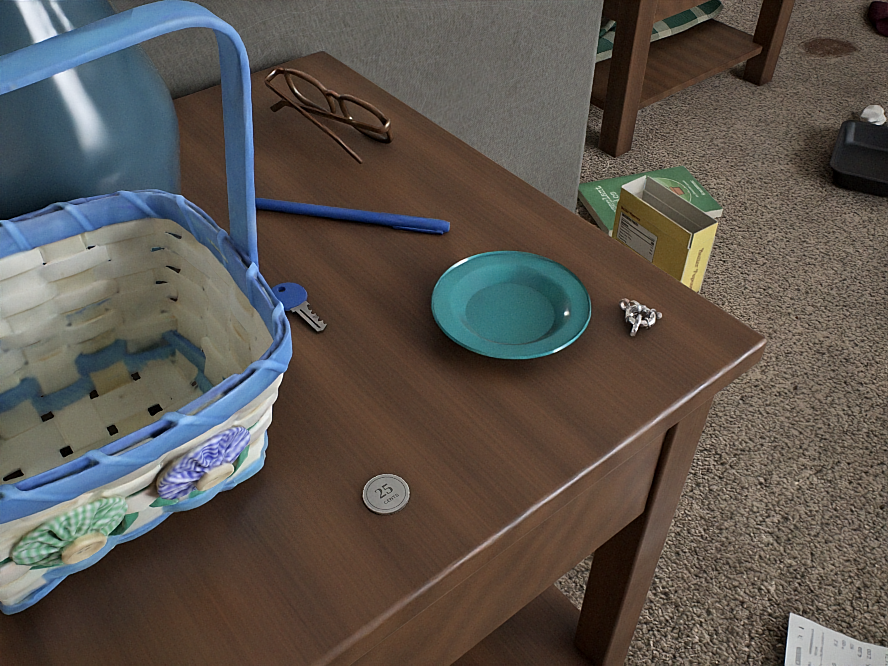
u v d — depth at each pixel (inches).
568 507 20.20
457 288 20.96
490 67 39.04
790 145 69.58
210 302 17.35
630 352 20.04
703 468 45.76
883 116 71.14
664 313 21.03
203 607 15.31
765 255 59.11
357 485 17.26
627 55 62.24
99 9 17.50
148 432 12.73
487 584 19.60
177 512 16.78
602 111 73.58
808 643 38.03
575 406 18.81
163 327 18.62
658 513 24.62
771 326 53.87
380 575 15.78
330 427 18.37
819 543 42.40
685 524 43.20
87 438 17.84
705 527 43.07
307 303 21.12
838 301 55.61
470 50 37.63
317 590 15.56
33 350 17.16
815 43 83.22
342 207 24.28
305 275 22.08
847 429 47.75
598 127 71.62
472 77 38.65
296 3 32.07
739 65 79.86
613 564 27.09
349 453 17.85
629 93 64.35
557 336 19.65
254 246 15.60
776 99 75.14
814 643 38.04
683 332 20.54
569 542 21.63
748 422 48.11
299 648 14.76
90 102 17.27
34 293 16.56
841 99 75.16
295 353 20.00
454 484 17.28
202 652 14.70
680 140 70.13
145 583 15.66
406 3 34.58
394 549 16.18
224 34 12.71
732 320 20.85
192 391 18.80
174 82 29.91
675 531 42.90
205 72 30.46
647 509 24.10
